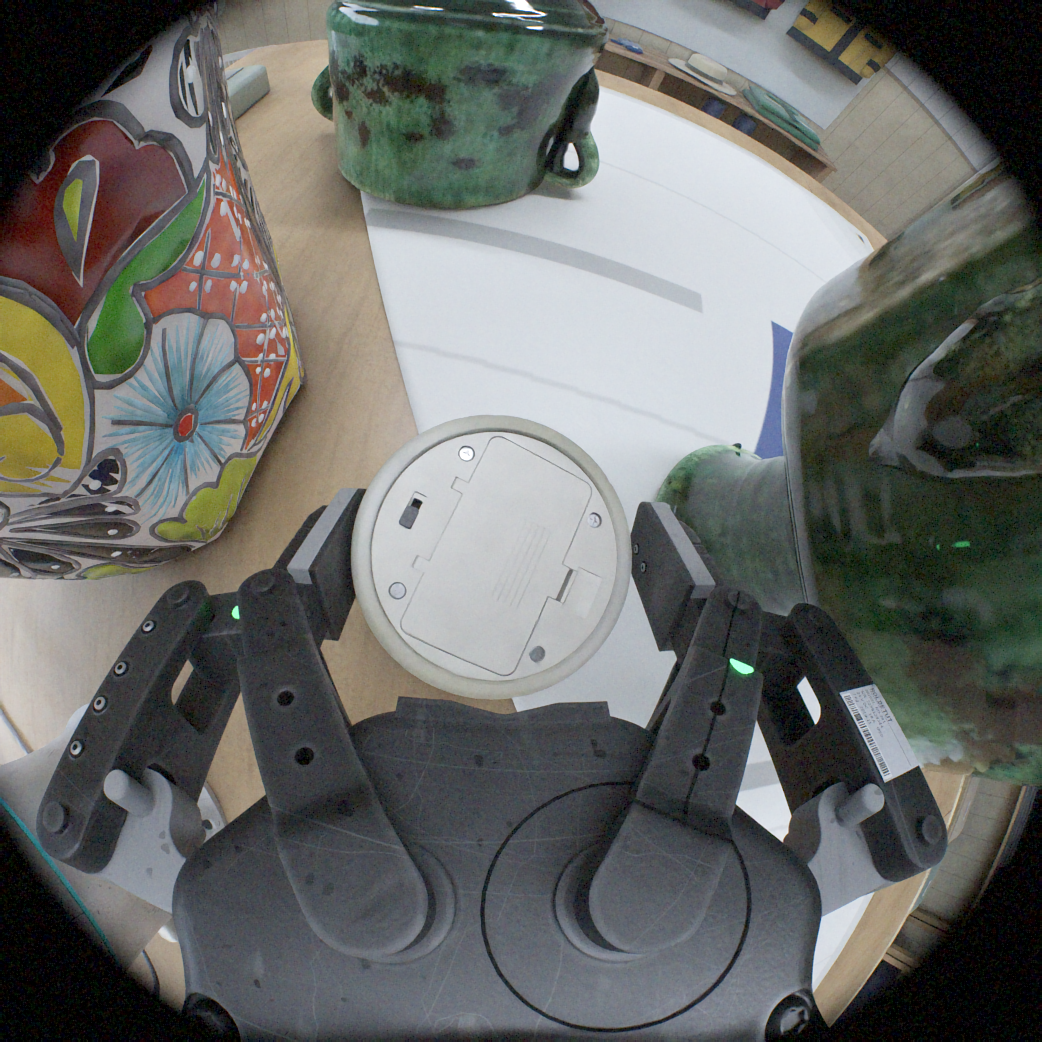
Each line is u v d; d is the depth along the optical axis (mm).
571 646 100
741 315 295
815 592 84
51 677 139
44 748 89
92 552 104
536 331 248
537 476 104
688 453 255
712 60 823
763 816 223
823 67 658
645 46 898
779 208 367
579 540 104
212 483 142
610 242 279
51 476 58
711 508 207
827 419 78
